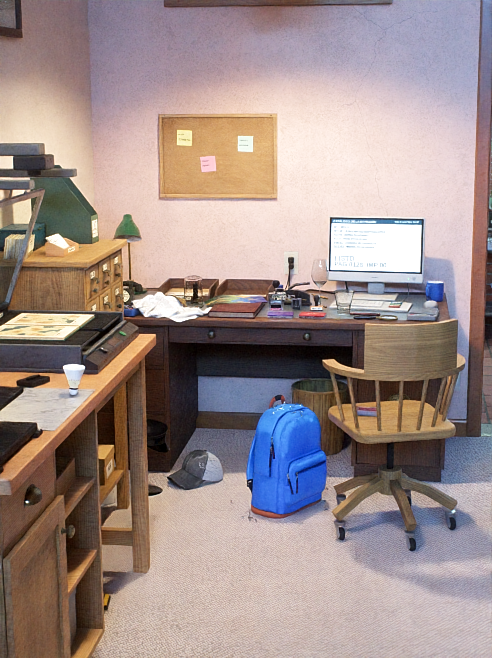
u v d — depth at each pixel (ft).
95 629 12.153
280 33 18.712
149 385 17.622
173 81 19.106
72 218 15.298
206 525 15.786
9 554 9.101
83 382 11.617
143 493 14.041
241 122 19.056
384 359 14.320
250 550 14.929
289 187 19.211
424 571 14.246
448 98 18.568
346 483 16.029
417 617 13.023
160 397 17.638
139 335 13.772
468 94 18.513
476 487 17.180
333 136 18.940
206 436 19.771
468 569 14.294
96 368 11.913
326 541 15.202
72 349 11.919
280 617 13.050
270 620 12.979
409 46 18.482
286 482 15.876
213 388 20.119
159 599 13.531
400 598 13.506
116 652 12.276
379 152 18.893
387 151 18.872
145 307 17.477
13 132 15.568
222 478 17.569
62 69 17.717
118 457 16.252
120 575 14.201
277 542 15.182
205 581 14.010
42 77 16.755
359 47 18.590
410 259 18.474
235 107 19.057
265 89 18.930
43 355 11.976
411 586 13.825
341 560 14.594
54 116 17.365
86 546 11.987
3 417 10.382
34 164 12.344
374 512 16.214
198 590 13.763
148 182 19.516
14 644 9.145
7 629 9.125
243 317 17.212
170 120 19.208
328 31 18.604
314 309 17.727
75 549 11.981
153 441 16.714
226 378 20.049
